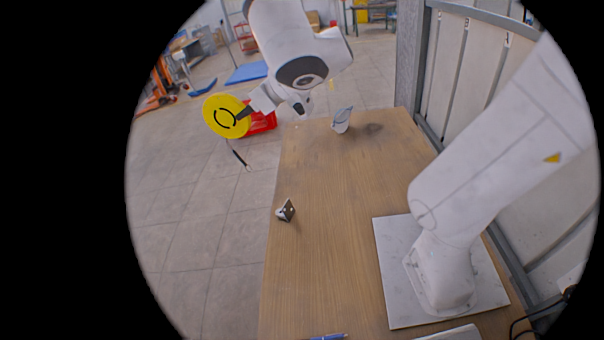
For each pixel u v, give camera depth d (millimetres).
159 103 3619
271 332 472
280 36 289
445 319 464
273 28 286
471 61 689
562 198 440
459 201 244
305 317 495
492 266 539
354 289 537
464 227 261
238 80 3927
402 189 760
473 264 549
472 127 247
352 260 592
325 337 455
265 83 432
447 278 446
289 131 1075
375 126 1054
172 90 3756
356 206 721
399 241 613
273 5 279
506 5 881
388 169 836
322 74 355
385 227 647
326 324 483
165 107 3638
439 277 451
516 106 184
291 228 676
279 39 290
